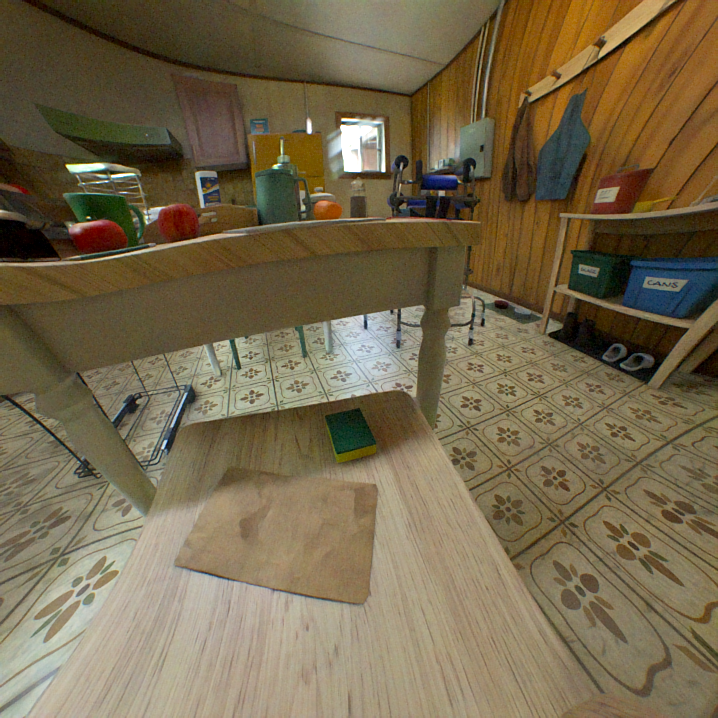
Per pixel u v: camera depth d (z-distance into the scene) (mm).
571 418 986
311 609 200
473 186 1319
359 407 462
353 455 358
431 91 2499
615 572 523
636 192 1141
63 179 2103
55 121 1709
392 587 215
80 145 1886
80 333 298
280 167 596
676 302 1024
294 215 576
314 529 265
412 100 2826
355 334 1825
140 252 261
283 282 379
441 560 234
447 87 2288
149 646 184
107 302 297
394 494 310
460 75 2117
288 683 164
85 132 1759
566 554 556
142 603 204
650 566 534
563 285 1597
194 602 203
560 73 1459
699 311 1077
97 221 305
